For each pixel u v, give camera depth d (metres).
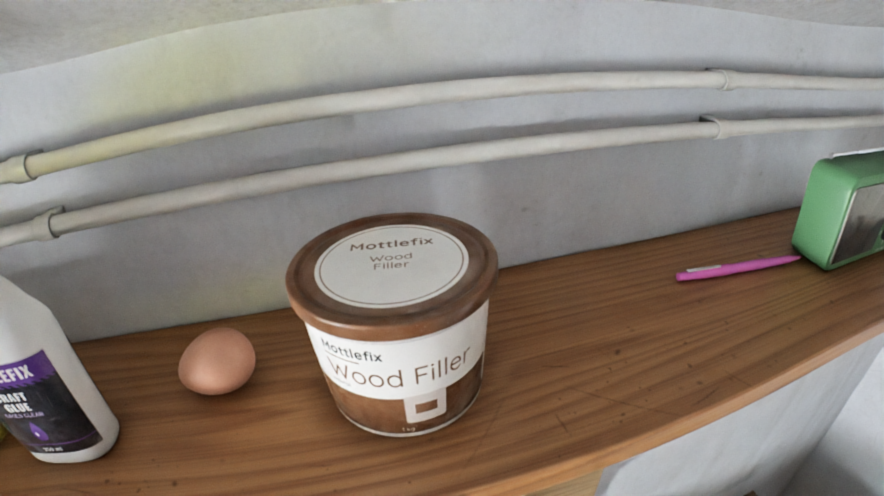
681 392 0.271
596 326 0.334
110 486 0.217
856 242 0.357
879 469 0.882
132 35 0.240
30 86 0.240
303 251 0.265
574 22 0.323
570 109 0.356
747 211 0.474
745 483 0.972
